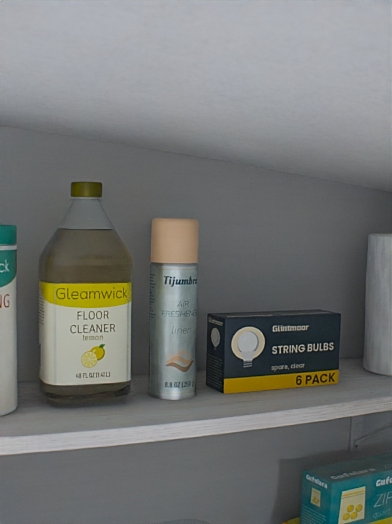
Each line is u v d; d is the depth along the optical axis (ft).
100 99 2.366
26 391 3.051
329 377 3.322
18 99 2.487
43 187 3.240
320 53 1.566
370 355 3.587
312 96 1.994
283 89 1.954
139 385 3.247
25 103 2.554
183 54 1.710
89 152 3.323
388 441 4.178
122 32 1.571
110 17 1.467
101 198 3.360
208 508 3.684
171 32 1.537
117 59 1.817
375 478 3.420
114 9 1.411
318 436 3.954
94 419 2.663
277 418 2.844
